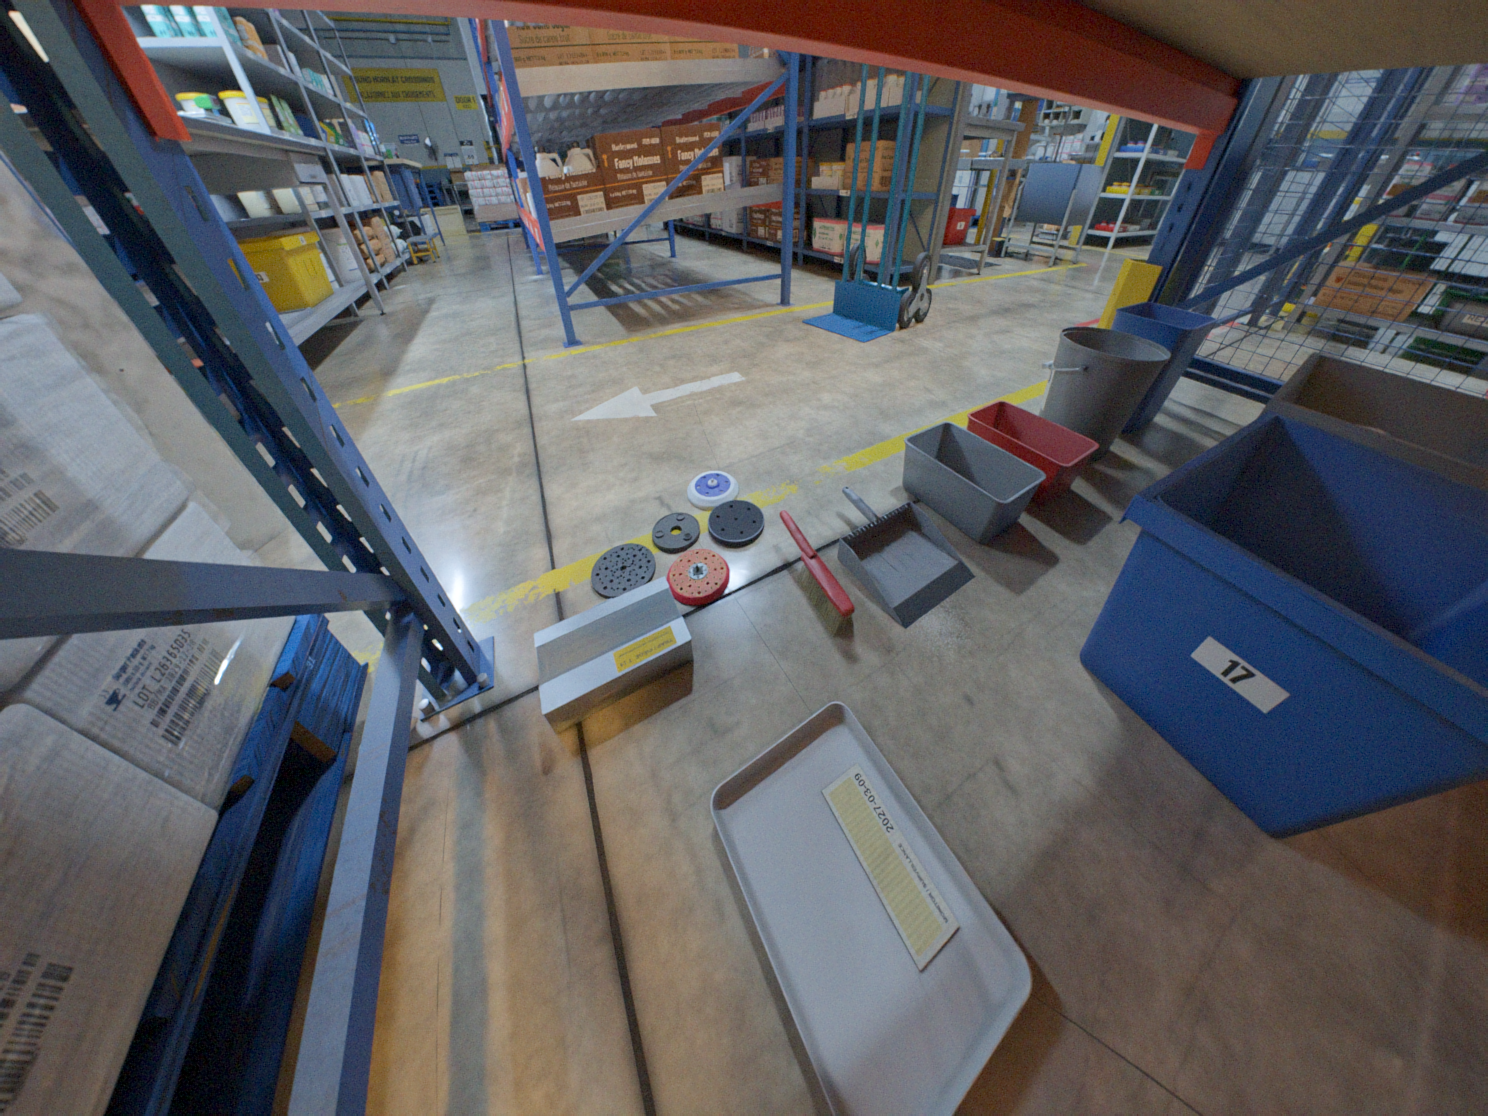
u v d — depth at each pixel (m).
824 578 0.764
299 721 0.526
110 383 0.694
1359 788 0.400
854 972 0.424
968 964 0.424
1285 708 0.444
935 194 2.720
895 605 0.790
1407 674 0.340
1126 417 1.088
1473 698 0.308
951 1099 0.348
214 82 2.449
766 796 0.553
